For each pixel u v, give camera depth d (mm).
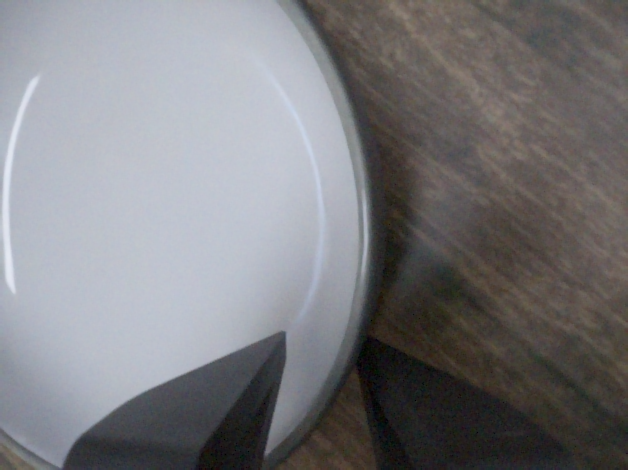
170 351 169
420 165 139
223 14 139
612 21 118
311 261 145
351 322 106
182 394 88
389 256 145
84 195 172
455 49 131
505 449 69
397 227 143
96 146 167
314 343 142
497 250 135
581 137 124
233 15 137
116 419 76
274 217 148
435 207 139
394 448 109
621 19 117
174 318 166
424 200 140
